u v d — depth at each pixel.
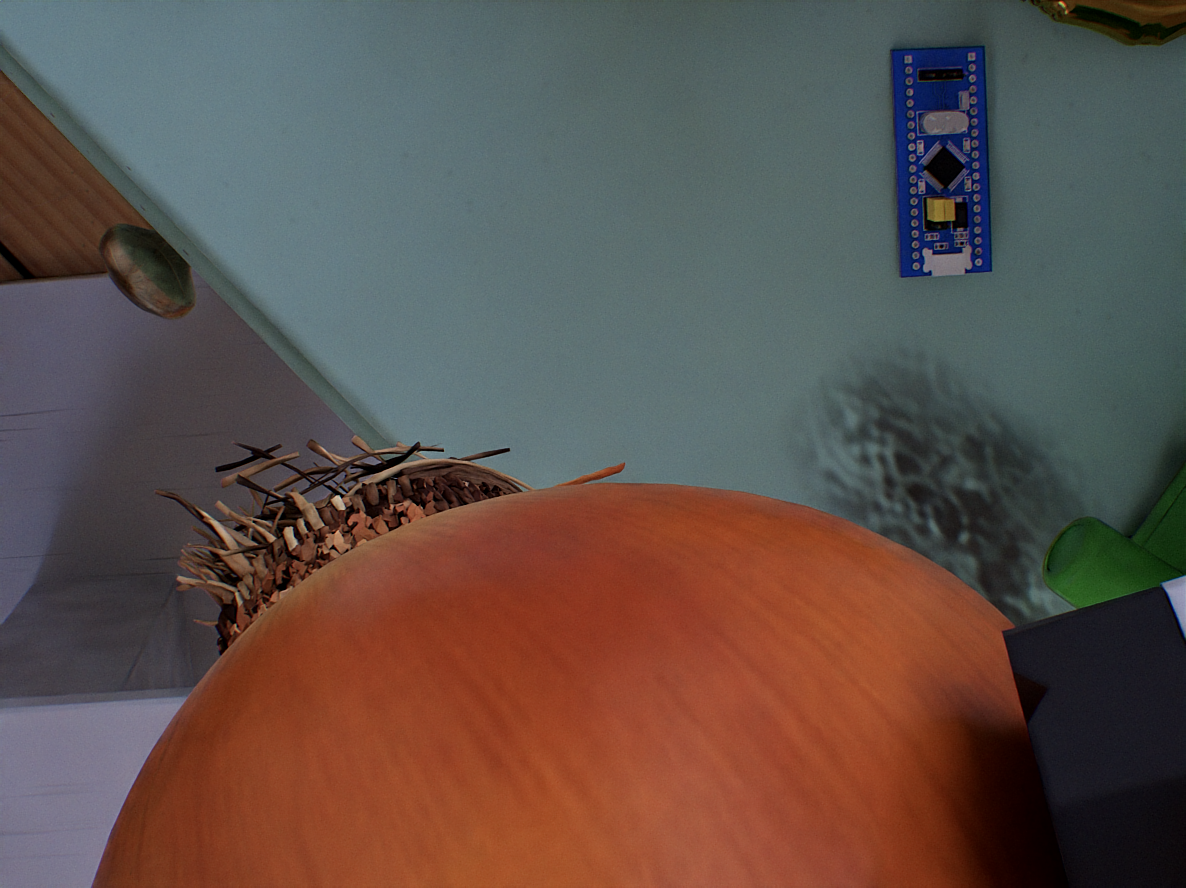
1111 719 0.090
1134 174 0.418
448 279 0.409
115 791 0.562
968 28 0.407
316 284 0.406
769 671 0.100
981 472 0.430
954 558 0.434
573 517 0.114
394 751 0.098
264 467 0.138
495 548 0.112
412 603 0.108
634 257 0.411
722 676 0.100
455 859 0.093
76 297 1.096
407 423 0.415
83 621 1.046
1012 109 0.412
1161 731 0.088
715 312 0.416
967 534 0.433
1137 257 0.422
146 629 1.025
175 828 0.105
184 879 0.101
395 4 0.394
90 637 1.014
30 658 0.981
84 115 0.393
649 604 0.104
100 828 0.564
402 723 0.099
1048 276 0.421
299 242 0.404
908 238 0.413
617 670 0.100
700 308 0.415
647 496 0.119
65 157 1.089
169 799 0.108
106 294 1.097
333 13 0.393
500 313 0.411
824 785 0.096
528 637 0.102
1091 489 0.433
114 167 0.412
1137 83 0.413
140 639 1.007
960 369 0.424
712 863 0.092
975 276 0.419
